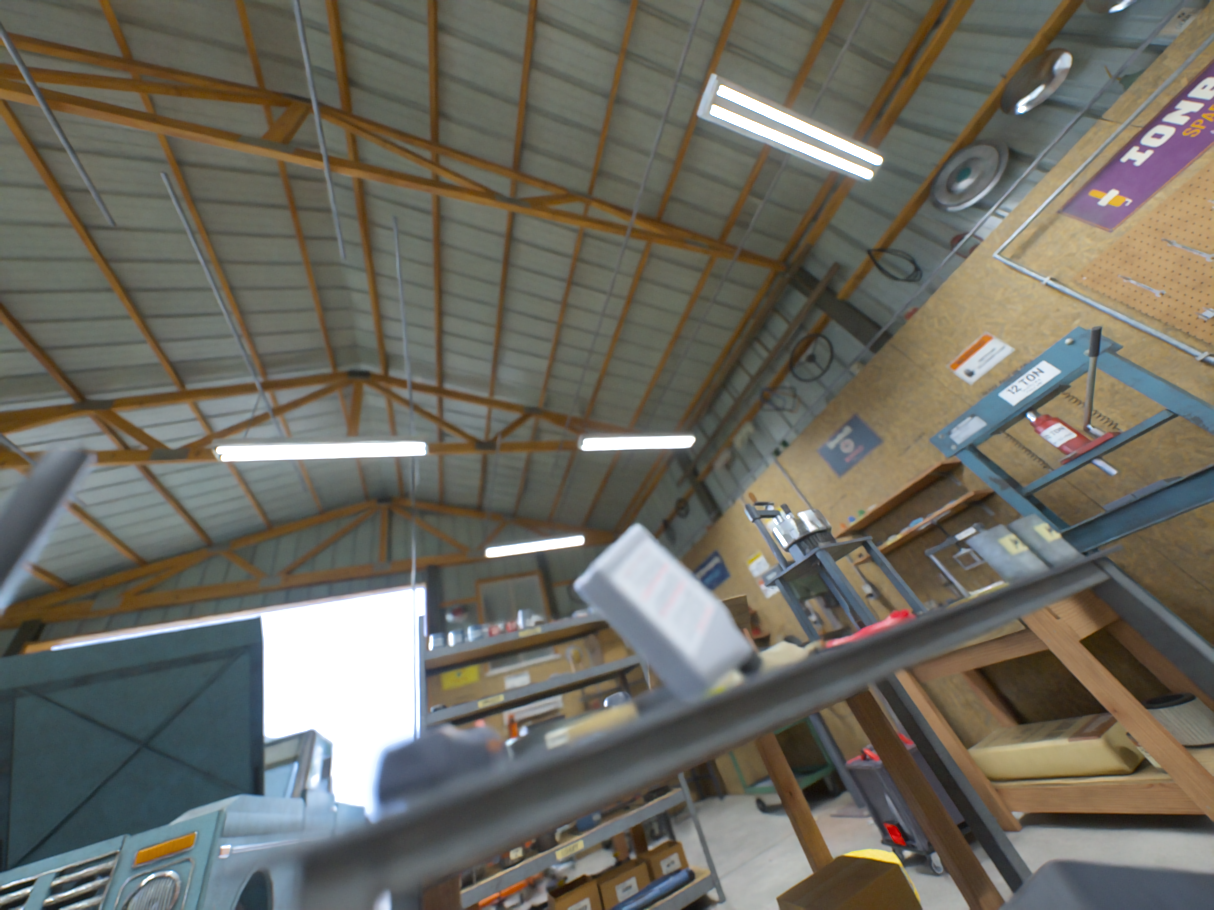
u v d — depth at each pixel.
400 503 6.129
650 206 3.246
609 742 0.359
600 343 4.208
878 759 1.924
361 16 2.477
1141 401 1.714
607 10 2.451
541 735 0.727
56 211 2.508
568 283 3.641
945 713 2.431
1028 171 1.988
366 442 2.739
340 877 0.259
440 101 2.775
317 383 4.068
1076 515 1.902
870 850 1.405
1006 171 2.175
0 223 2.427
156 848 1.921
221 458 2.462
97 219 2.624
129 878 1.845
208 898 1.904
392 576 5.445
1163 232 1.633
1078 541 1.642
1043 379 1.718
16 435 3.191
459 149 2.975
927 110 2.499
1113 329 1.776
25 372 2.957
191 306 3.229
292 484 5.119
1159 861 1.288
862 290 2.932
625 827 2.171
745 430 3.913
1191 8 1.605
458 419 5.054
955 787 1.062
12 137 2.239
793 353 3.338
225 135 1.883
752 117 1.883
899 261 2.680
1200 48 1.518
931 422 2.434
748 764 4.027
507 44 2.562
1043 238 1.963
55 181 2.407
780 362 3.616
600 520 6.810
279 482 4.967
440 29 2.524
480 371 4.493
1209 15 1.530
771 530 3.622
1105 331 1.797
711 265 3.510
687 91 2.723
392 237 3.443
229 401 3.930
